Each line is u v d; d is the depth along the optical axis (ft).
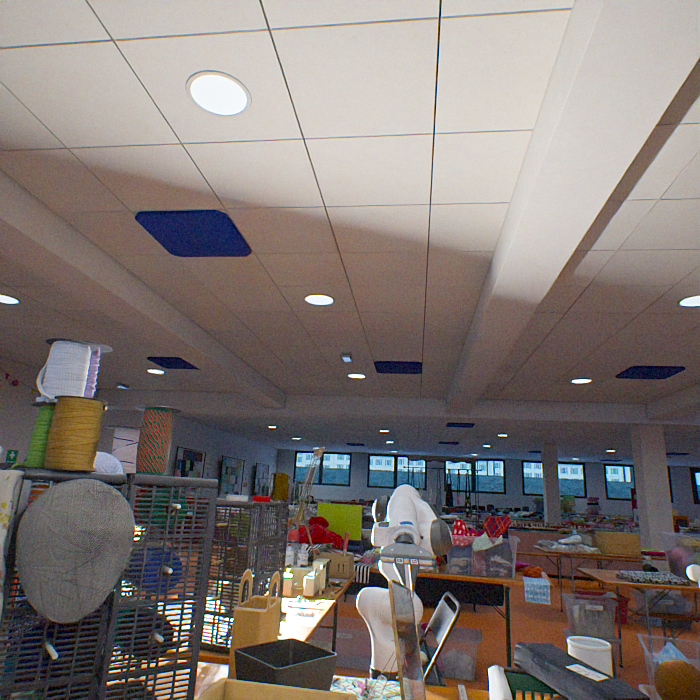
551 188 7.517
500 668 4.067
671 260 11.300
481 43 6.162
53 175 9.325
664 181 8.582
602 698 3.337
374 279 13.129
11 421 24.412
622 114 6.025
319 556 11.558
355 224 10.480
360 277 13.051
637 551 20.257
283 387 27.799
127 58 6.652
